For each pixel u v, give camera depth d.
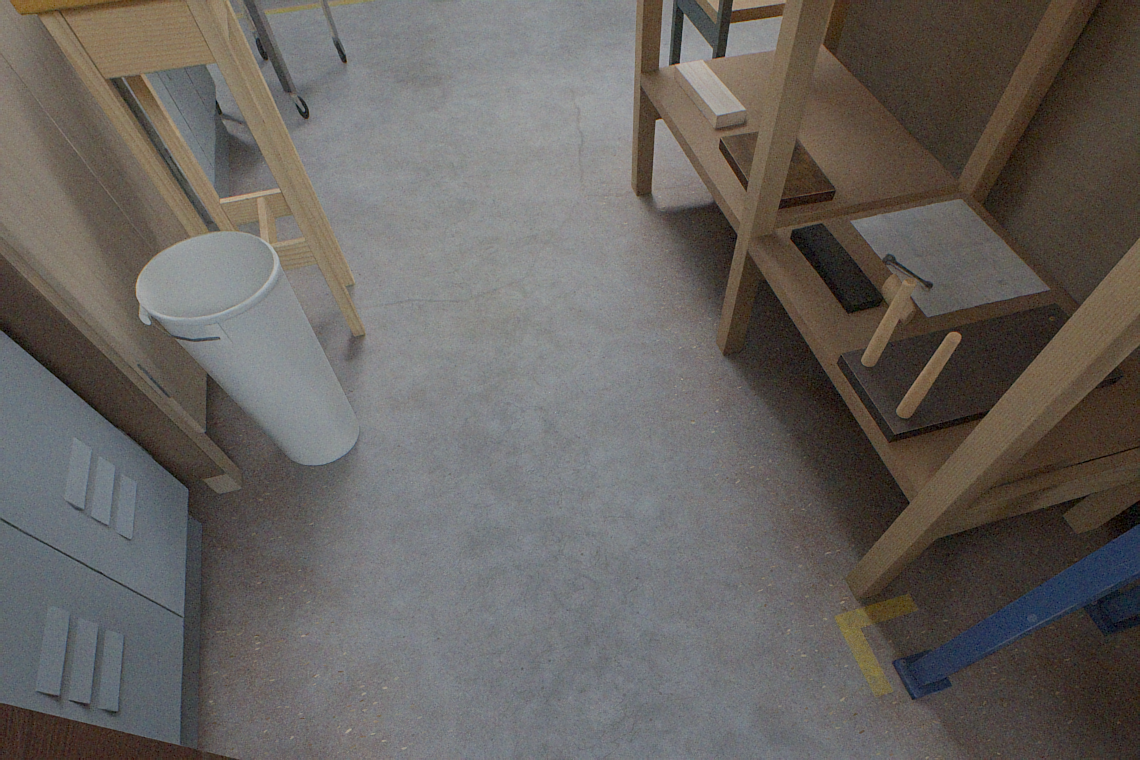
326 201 1.203
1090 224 0.754
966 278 0.768
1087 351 0.403
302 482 0.879
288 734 0.708
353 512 0.854
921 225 0.819
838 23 1.045
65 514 0.556
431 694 0.730
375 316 1.045
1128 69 0.670
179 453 0.777
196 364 0.812
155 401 0.708
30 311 0.573
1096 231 0.749
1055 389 0.433
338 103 1.381
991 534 0.838
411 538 0.834
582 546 0.828
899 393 0.655
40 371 0.574
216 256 0.714
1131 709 0.722
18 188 0.556
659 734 0.708
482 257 1.121
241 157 1.277
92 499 0.597
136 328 0.689
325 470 0.889
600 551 0.825
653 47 0.993
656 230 1.159
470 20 1.578
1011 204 0.850
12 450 0.516
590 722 0.715
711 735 0.708
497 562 0.816
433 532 0.839
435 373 0.982
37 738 0.289
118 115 0.675
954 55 0.874
